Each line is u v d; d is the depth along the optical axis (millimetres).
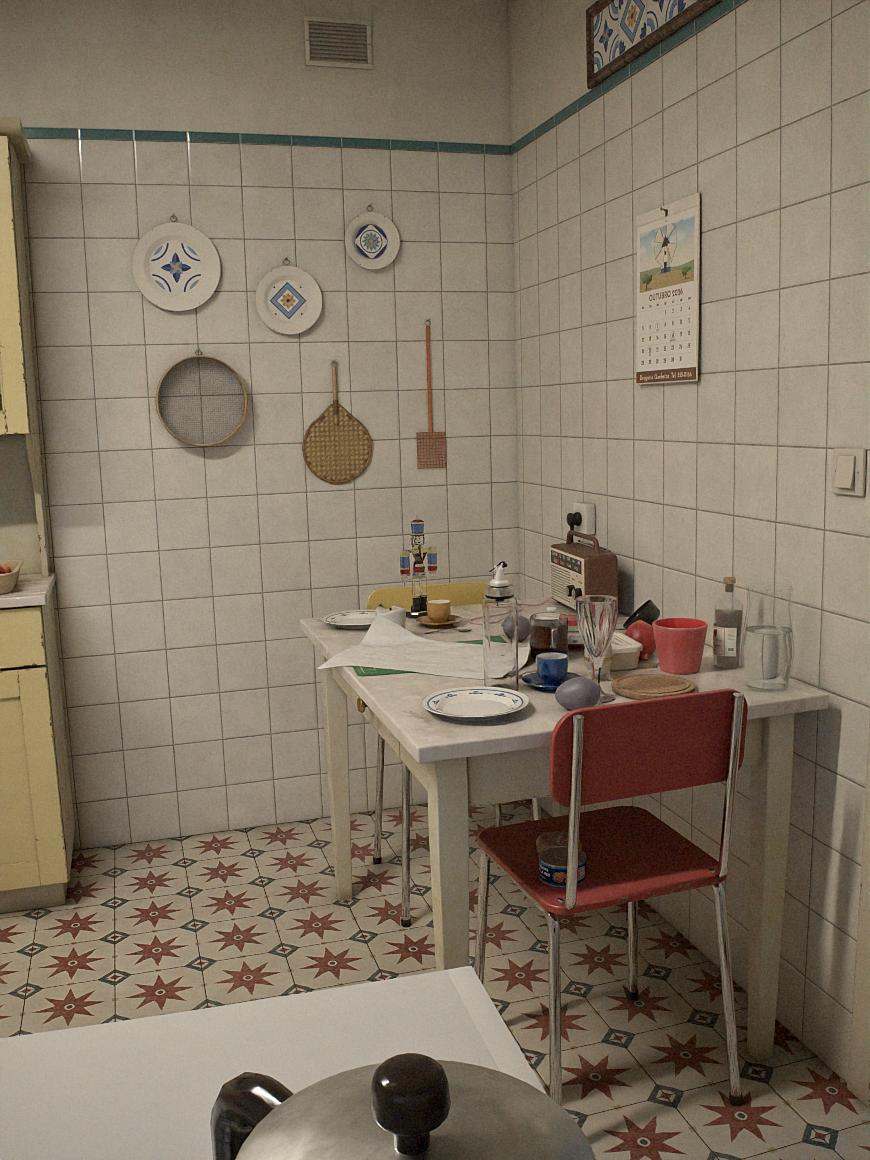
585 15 2629
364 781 3350
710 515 2258
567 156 2804
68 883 2885
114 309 2917
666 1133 1810
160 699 3118
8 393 2584
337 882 2744
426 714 1811
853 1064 1881
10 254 2537
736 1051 1868
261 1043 861
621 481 2653
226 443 3065
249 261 3007
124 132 2850
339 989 942
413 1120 262
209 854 3064
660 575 2494
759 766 1921
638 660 2076
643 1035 2108
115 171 2863
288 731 3251
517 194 3166
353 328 3125
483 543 3349
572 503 2954
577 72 2702
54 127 2799
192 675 3136
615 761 1699
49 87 2779
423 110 3088
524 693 1926
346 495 3195
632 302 2521
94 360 2922
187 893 2812
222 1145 330
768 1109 1860
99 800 3108
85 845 3115
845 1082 1925
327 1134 280
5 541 2903
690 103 2196
